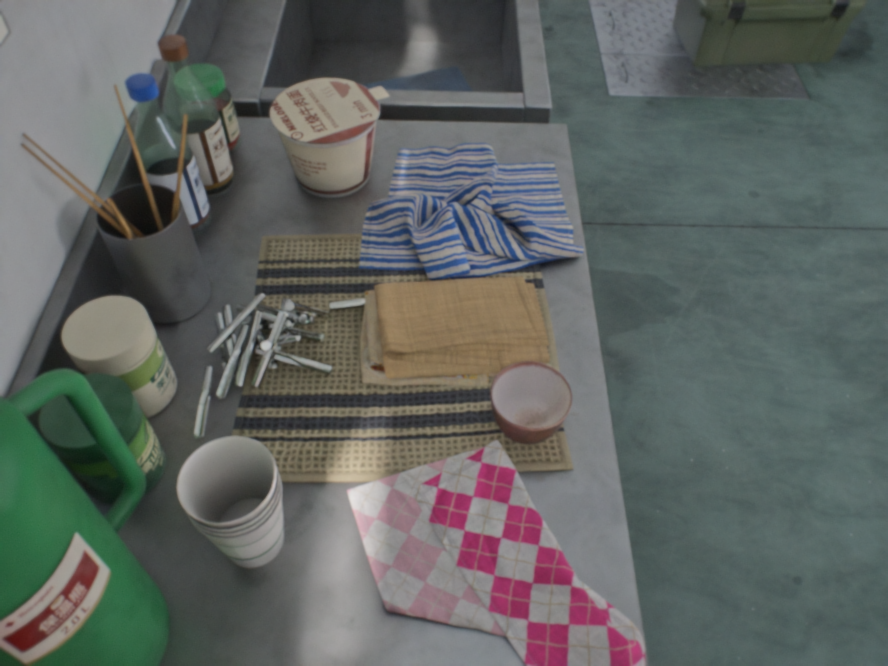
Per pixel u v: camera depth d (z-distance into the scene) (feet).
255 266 2.936
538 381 2.466
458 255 2.844
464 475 2.374
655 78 8.744
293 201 3.174
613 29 9.383
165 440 2.447
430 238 2.851
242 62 3.809
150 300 2.643
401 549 2.233
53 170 2.289
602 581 2.192
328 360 2.649
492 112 3.667
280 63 4.099
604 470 2.418
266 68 3.793
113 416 2.098
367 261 2.940
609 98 8.468
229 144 3.303
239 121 3.506
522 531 2.264
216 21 3.971
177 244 2.525
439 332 2.667
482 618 2.084
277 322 2.550
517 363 2.416
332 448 2.431
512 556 2.221
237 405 2.537
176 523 2.271
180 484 1.939
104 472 2.149
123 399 2.133
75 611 1.565
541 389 2.475
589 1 9.811
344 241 3.019
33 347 2.302
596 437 2.493
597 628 2.021
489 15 5.025
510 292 2.824
